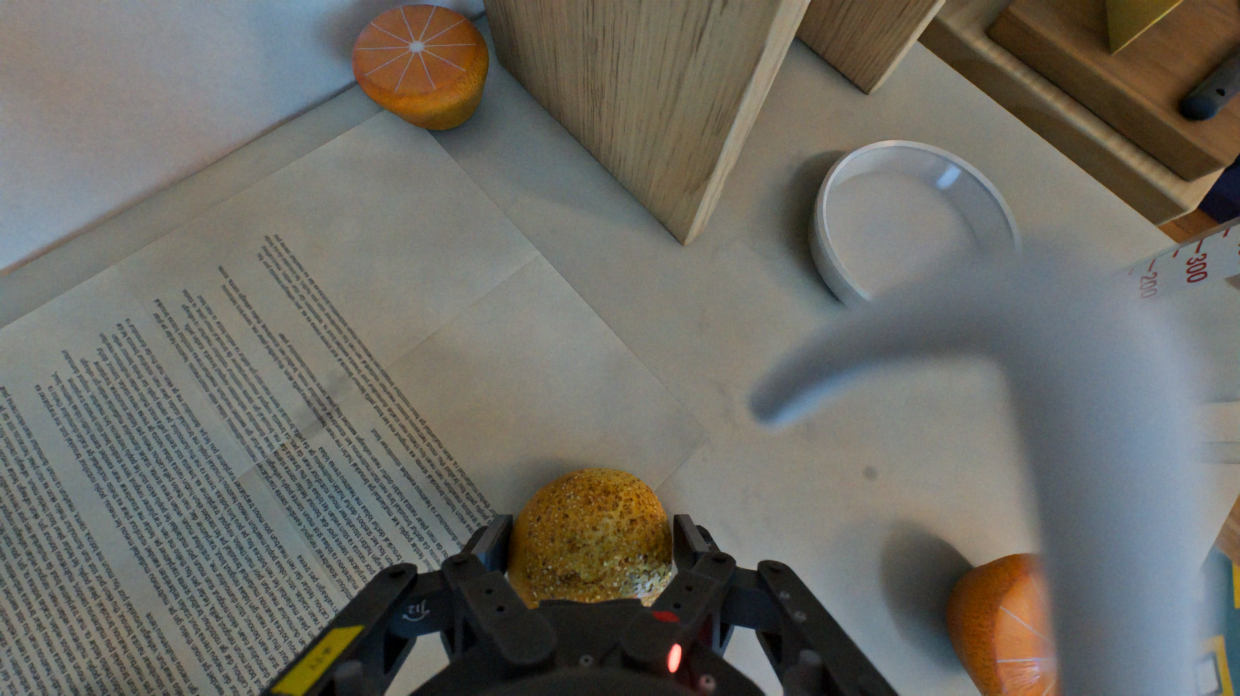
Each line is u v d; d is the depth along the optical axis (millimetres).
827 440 202
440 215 220
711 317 216
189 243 206
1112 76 262
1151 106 257
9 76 158
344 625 96
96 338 190
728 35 122
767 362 211
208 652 161
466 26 208
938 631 182
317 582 170
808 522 191
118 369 187
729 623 127
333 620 98
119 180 203
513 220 223
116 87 180
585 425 195
